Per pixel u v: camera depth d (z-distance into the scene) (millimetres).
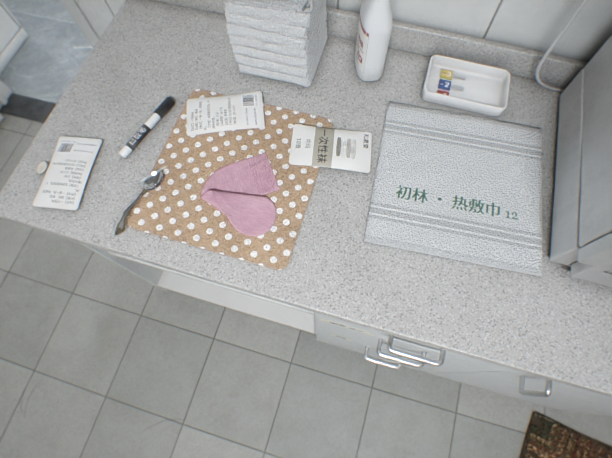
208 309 1466
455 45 768
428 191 693
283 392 1357
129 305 1475
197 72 805
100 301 1481
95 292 1494
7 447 1297
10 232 1591
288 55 715
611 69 589
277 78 782
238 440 1302
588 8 645
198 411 1337
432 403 1337
